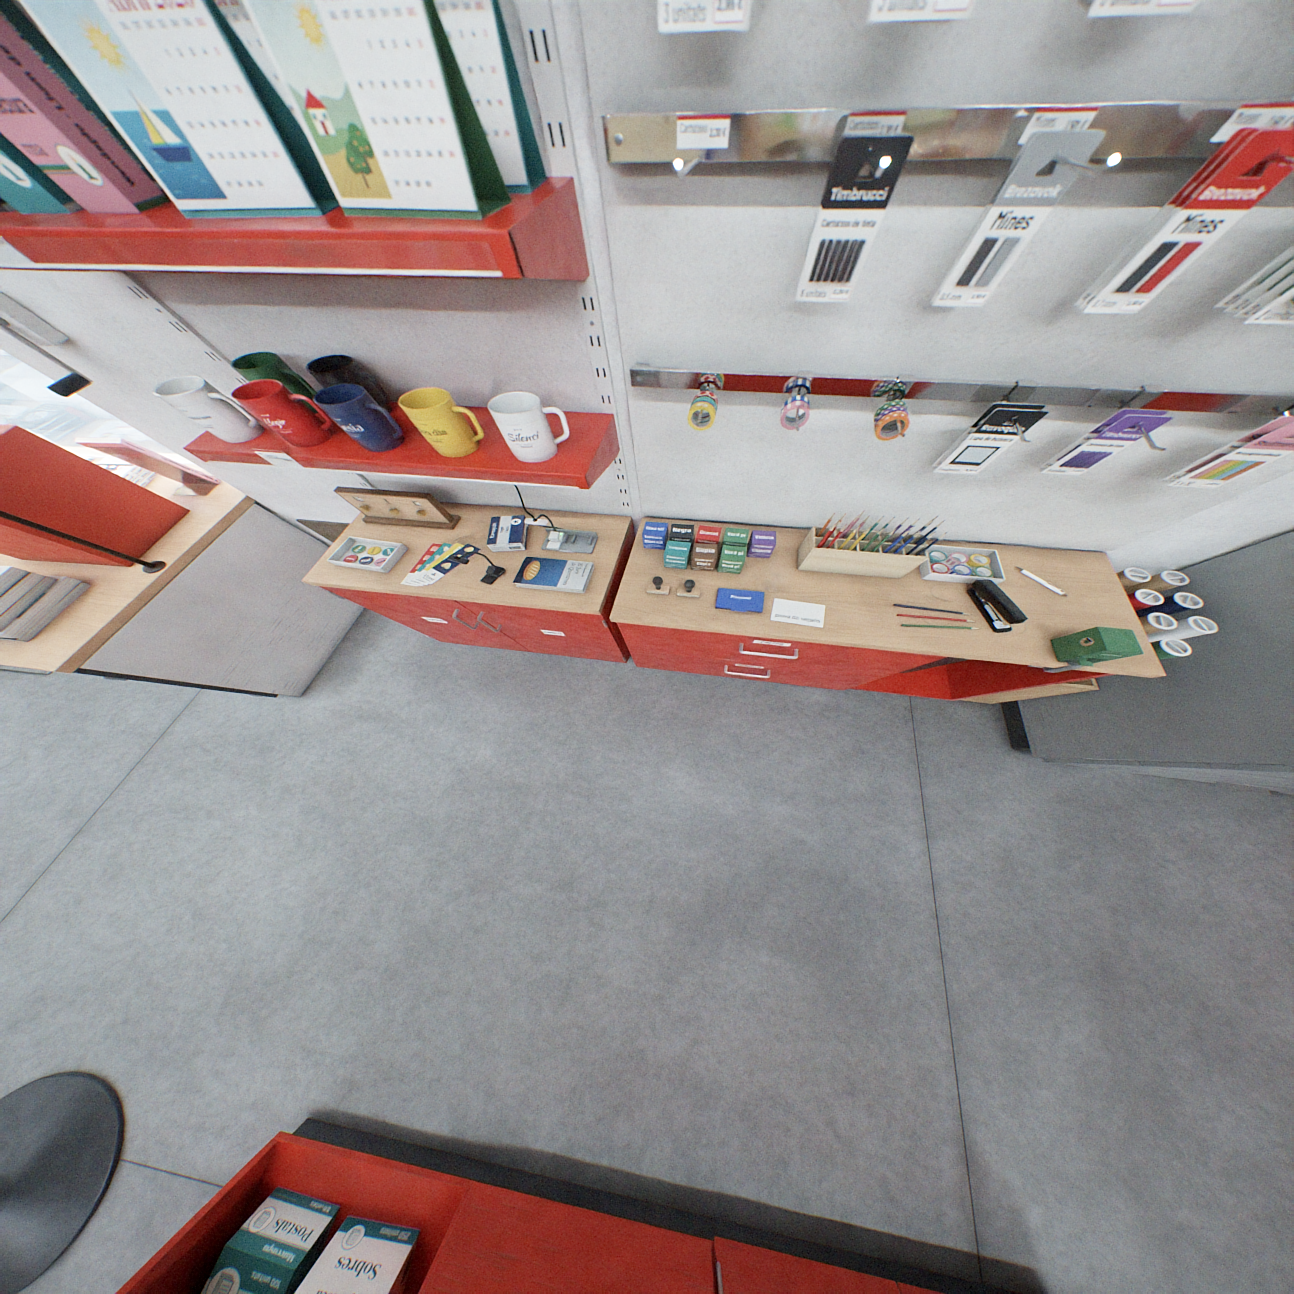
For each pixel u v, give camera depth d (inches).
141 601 38.07
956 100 12.49
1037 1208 31.20
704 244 16.87
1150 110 11.63
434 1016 38.07
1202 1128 33.08
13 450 32.06
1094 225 14.80
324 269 13.80
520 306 20.82
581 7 11.75
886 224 15.51
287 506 46.33
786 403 21.68
